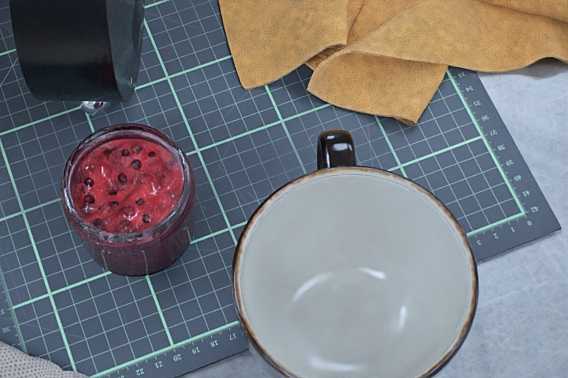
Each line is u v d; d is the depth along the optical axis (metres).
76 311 0.568
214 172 0.602
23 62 0.526
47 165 0.604
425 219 0.528
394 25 0.620
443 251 0.528
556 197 0.600
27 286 0.574
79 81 0.538
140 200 0.543
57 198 0.595
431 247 0.537
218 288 0.574
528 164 0.609
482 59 0.632
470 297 0.492
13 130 0.613
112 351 0.559
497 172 0.603
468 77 0.628
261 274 0.543
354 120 0.616
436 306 0.542
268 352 0.480
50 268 0.578
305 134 0.612
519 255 0.586
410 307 0.557
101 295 0.572
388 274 0.565
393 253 0.560
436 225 0.522
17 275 0.577
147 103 0.620
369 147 0.609
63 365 0.556
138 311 0.568
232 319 0.567
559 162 0.609
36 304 0.570
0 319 0.566
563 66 0.636
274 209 0.519
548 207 0.594
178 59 0.633
